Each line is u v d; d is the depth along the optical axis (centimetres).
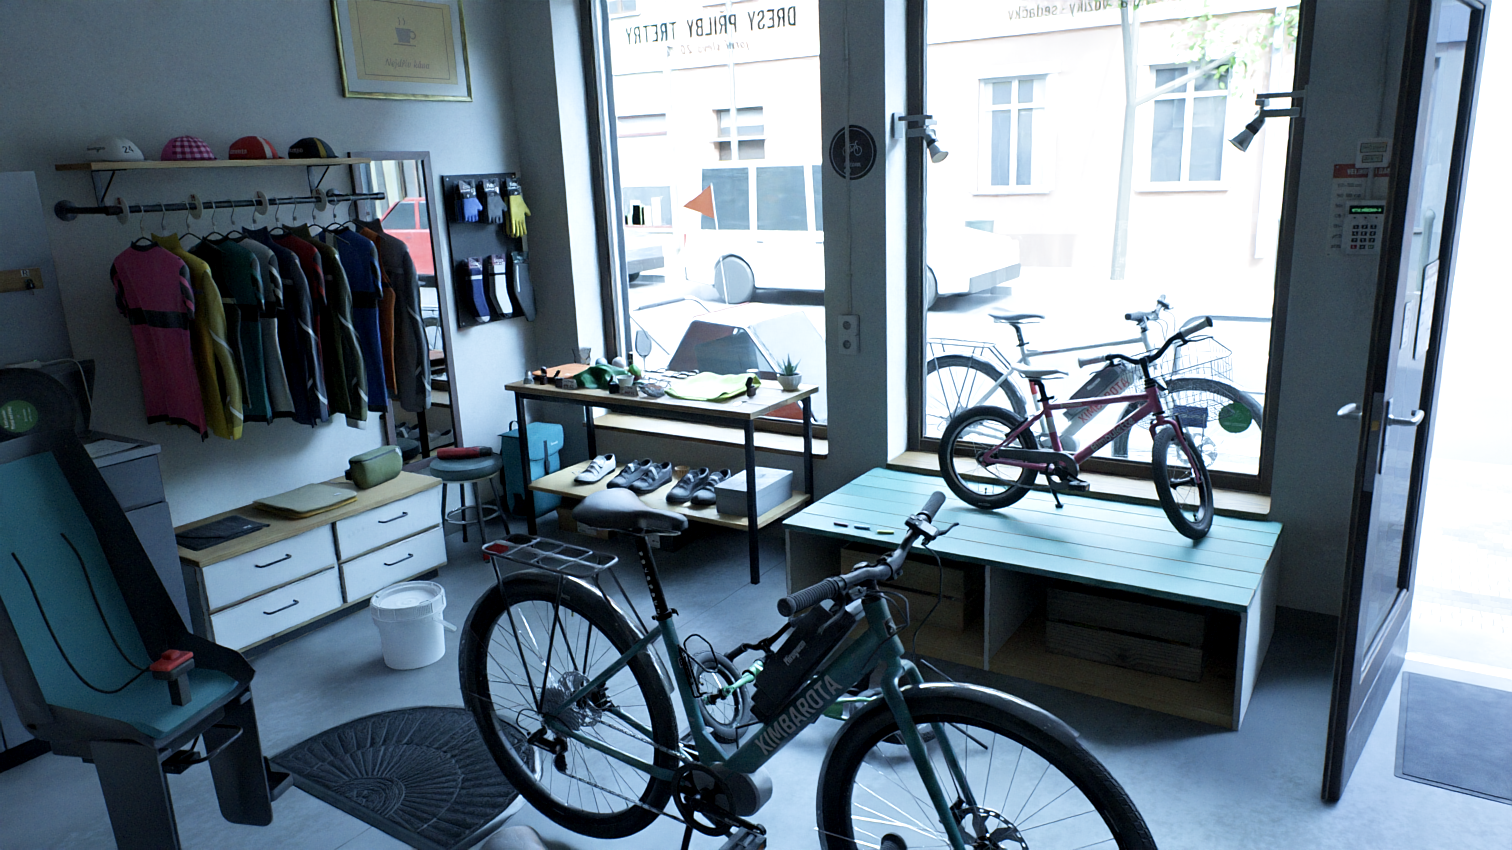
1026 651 361.2
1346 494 355.8
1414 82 233.8
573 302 526.5
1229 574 325.4
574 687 270.6
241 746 227.7
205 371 356.5
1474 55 295.3
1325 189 338.3
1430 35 232.3
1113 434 363.2
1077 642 353.3
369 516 417.7
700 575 448.8
